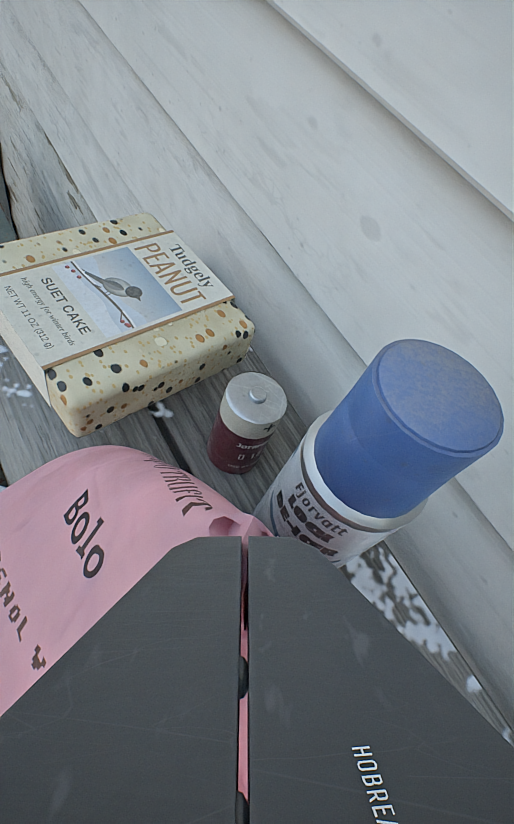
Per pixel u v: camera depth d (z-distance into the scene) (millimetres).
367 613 78
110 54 427
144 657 67
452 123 179
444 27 172
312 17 217
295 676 64
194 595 82
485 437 131
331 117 238
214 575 88
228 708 59
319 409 317
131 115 422
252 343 361
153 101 390
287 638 71
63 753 53
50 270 236
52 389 208
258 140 284
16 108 773
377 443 136
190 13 305
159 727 56
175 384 241
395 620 250
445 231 205
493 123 168
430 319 221
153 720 57
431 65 180
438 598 275
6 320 216
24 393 265
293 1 223
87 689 62
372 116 221
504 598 239
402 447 130
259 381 239
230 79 291
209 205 359
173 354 227
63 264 240
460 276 204
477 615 255
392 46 190
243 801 50
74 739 55
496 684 257
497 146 169
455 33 170
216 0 284
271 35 257
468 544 248
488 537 239
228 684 62
